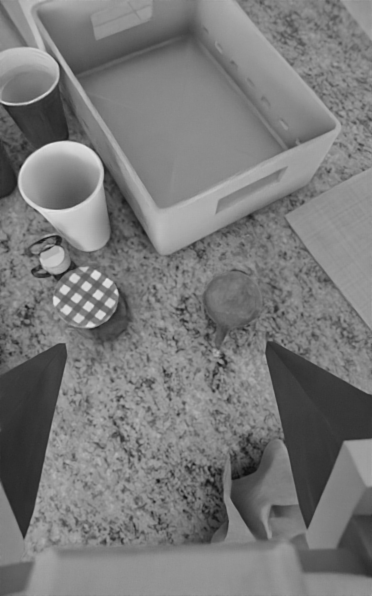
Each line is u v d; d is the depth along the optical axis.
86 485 0.423
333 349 0.476
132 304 0.485
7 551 0.082
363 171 0.551
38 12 0.472
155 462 0.432
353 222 0.525
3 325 0.472
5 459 0.081
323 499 0.085
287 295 0.495
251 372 0.465
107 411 0.447
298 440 0.103
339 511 0.076
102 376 0.458
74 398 0.450
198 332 0.477
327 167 0.554
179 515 0.417
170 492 0.424
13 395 0.094
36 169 0.403
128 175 0.416
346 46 0.628
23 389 0.098
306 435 0.097
